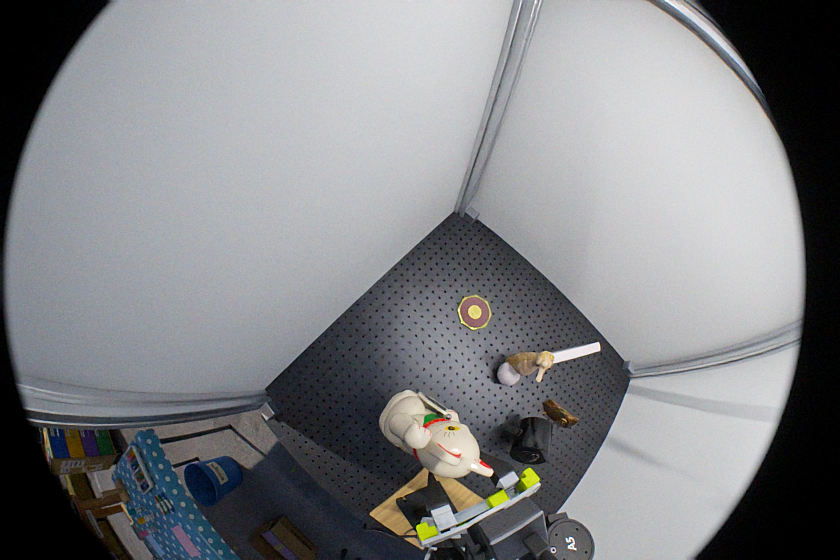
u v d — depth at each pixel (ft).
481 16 0.588
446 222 2.415
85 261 0.200
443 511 0.558
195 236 0.512
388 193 1.256
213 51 0.223
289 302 1.207
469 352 1.890
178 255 0.488
